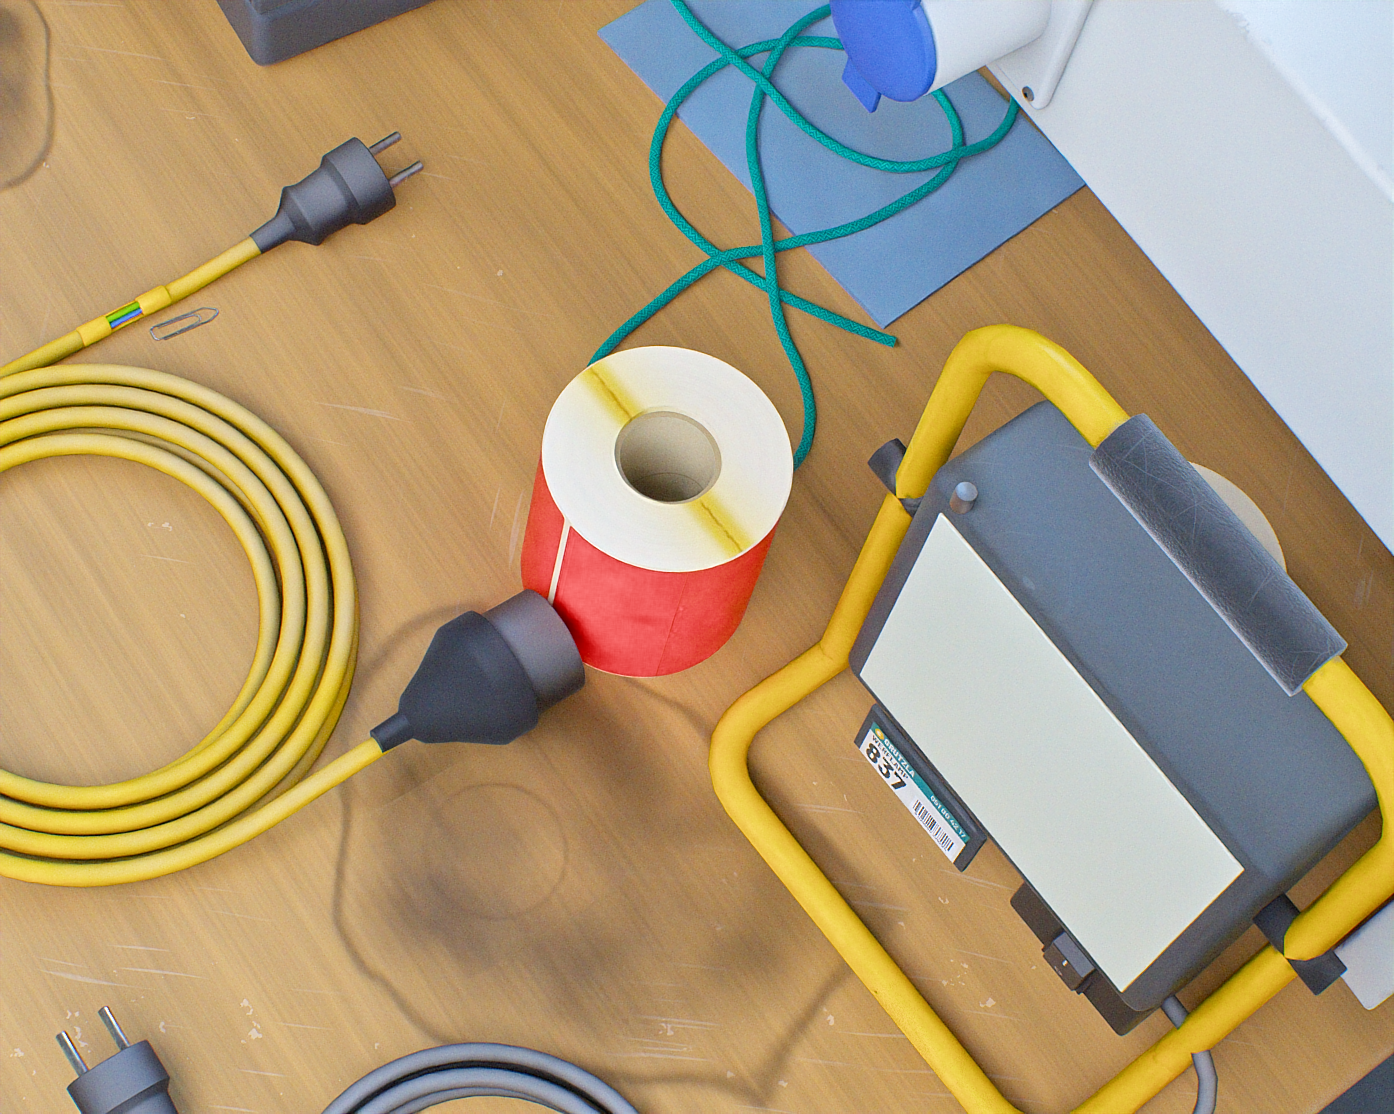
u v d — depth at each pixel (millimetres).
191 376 1123
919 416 1165
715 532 1006
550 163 1198
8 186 1153
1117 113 896
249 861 1029
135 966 1003
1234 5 817
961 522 882
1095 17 879
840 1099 1019
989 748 951
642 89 1225
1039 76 912
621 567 1001
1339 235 824
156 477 1099
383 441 1122
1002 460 886
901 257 1198
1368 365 844
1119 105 893
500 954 1027
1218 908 874
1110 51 882
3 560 1072
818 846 1066
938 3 858
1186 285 912
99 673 1056
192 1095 984
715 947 1041
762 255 1187
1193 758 846
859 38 888
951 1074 1016
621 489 1009
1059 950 994
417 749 1061
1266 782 845
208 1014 999
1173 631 866
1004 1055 1037
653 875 1051
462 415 1133
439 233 1173
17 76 1180
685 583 1008
